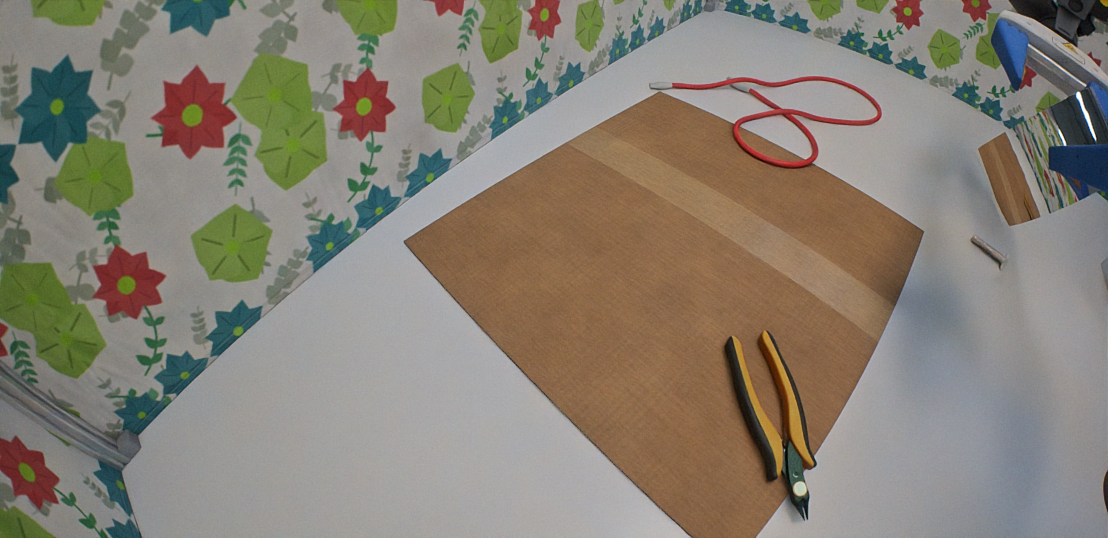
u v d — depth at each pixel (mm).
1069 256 279
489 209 419
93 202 202
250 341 349
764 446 235
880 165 414
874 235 344
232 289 330
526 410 287
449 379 309
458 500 250
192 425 295
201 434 289
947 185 383
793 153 433
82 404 231
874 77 567
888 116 484
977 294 284
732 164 428
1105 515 108
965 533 167
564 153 466
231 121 269
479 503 248
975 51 446
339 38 304
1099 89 132
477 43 417
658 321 317
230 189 292
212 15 217
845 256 333
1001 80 431
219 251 306
